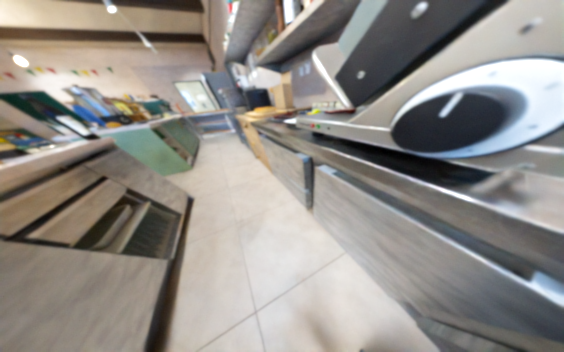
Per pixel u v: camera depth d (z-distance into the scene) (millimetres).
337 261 696
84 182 541
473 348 274
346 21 618
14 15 2110
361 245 454
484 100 92
